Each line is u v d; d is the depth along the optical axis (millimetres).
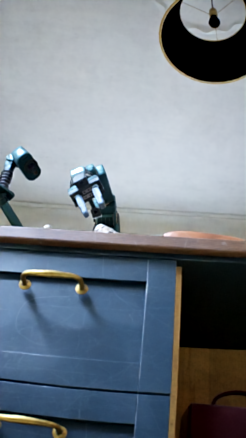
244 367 1164
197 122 3186
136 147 3386
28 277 950
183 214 3794
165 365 826
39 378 814
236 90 2978
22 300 918
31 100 3175
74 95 3121
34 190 3772
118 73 2976
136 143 3361
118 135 3325
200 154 3376
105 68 2958
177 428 1076
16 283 942
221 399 1116
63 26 2771
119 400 789
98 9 2675
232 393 920
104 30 2770
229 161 3394
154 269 947
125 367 825
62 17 2728
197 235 1025
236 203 3677
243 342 1167
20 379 813
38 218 3896
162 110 3146
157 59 2880
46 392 798
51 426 725
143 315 896
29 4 2679
